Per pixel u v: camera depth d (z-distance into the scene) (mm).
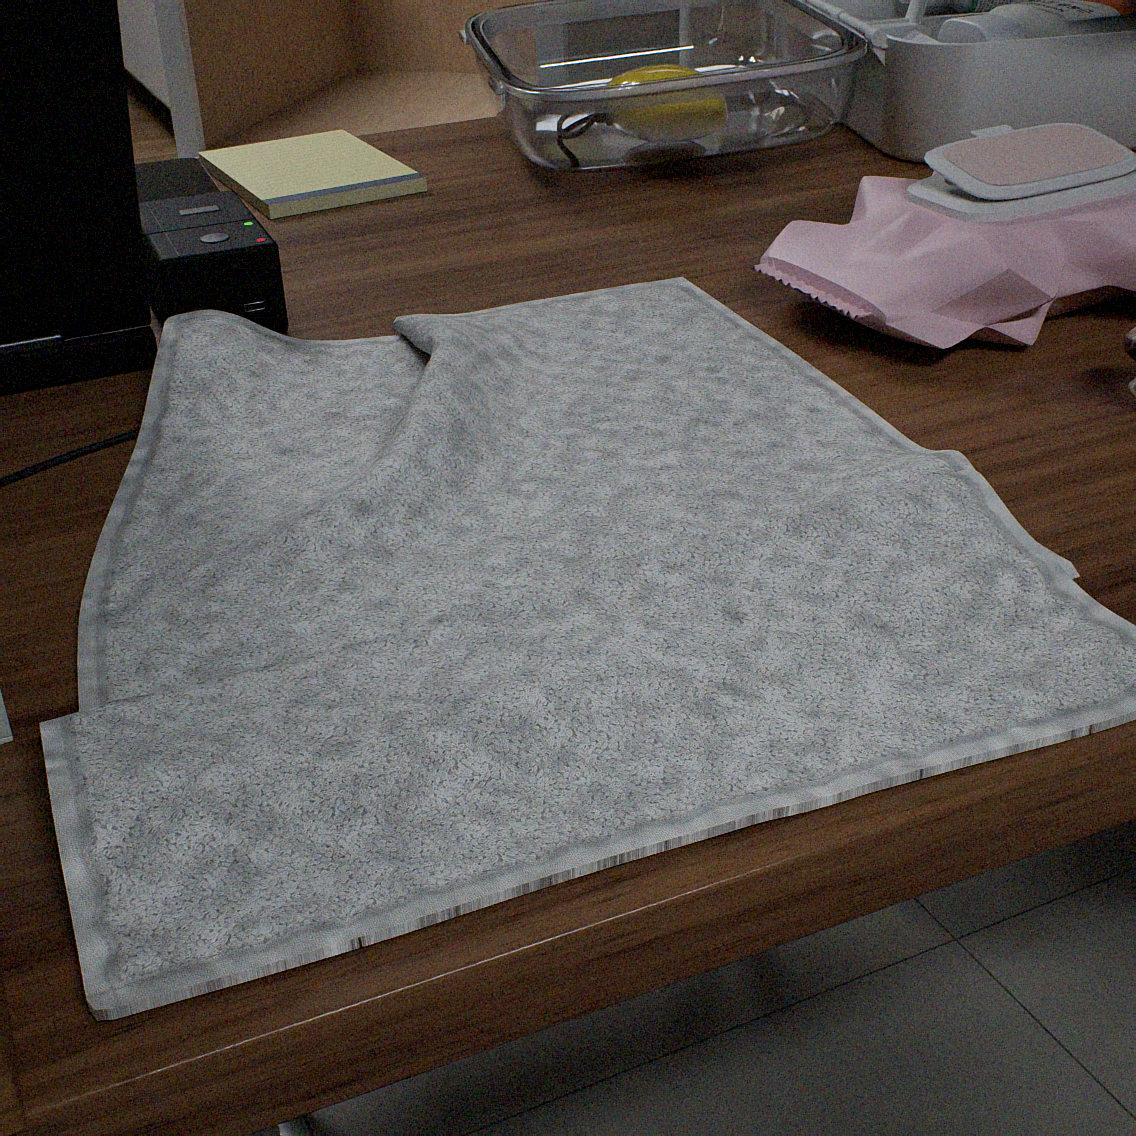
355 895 408
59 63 617
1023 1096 1274
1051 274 715
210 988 384
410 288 833
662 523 579
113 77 631
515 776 444
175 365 697
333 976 390
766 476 610
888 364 720
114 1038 374
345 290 833
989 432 653
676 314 772
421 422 612
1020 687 480
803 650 495
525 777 444
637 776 446
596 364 716
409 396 693
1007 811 452
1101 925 1443
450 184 1003
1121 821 477
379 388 701
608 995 417
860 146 1050
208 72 2338
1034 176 740
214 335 716
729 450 632
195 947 393
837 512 546
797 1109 1270
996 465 626
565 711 460
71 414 701
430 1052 399
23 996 387
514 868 416
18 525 609
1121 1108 1260
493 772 445
